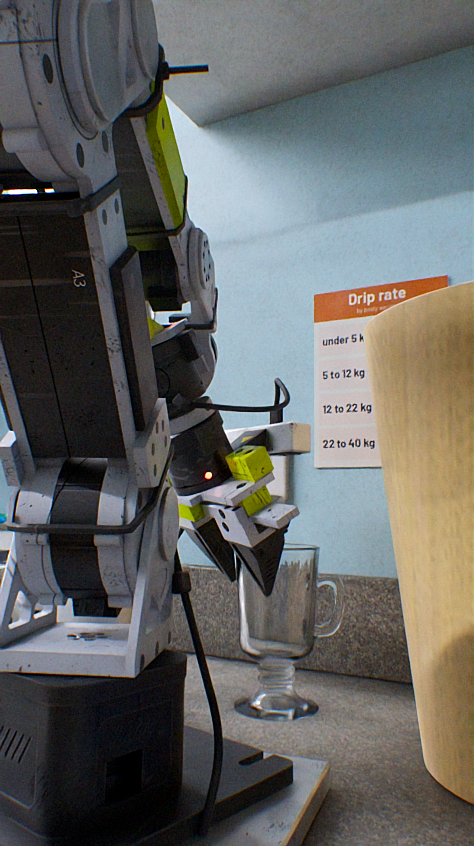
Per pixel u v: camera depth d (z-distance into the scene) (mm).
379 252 724
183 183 424
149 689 324
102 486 335
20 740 308
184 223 423
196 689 611
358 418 709
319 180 770
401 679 640
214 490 500
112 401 318
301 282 765
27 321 300
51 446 336
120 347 303
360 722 524
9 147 230
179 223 420
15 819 302
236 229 817
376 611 660
